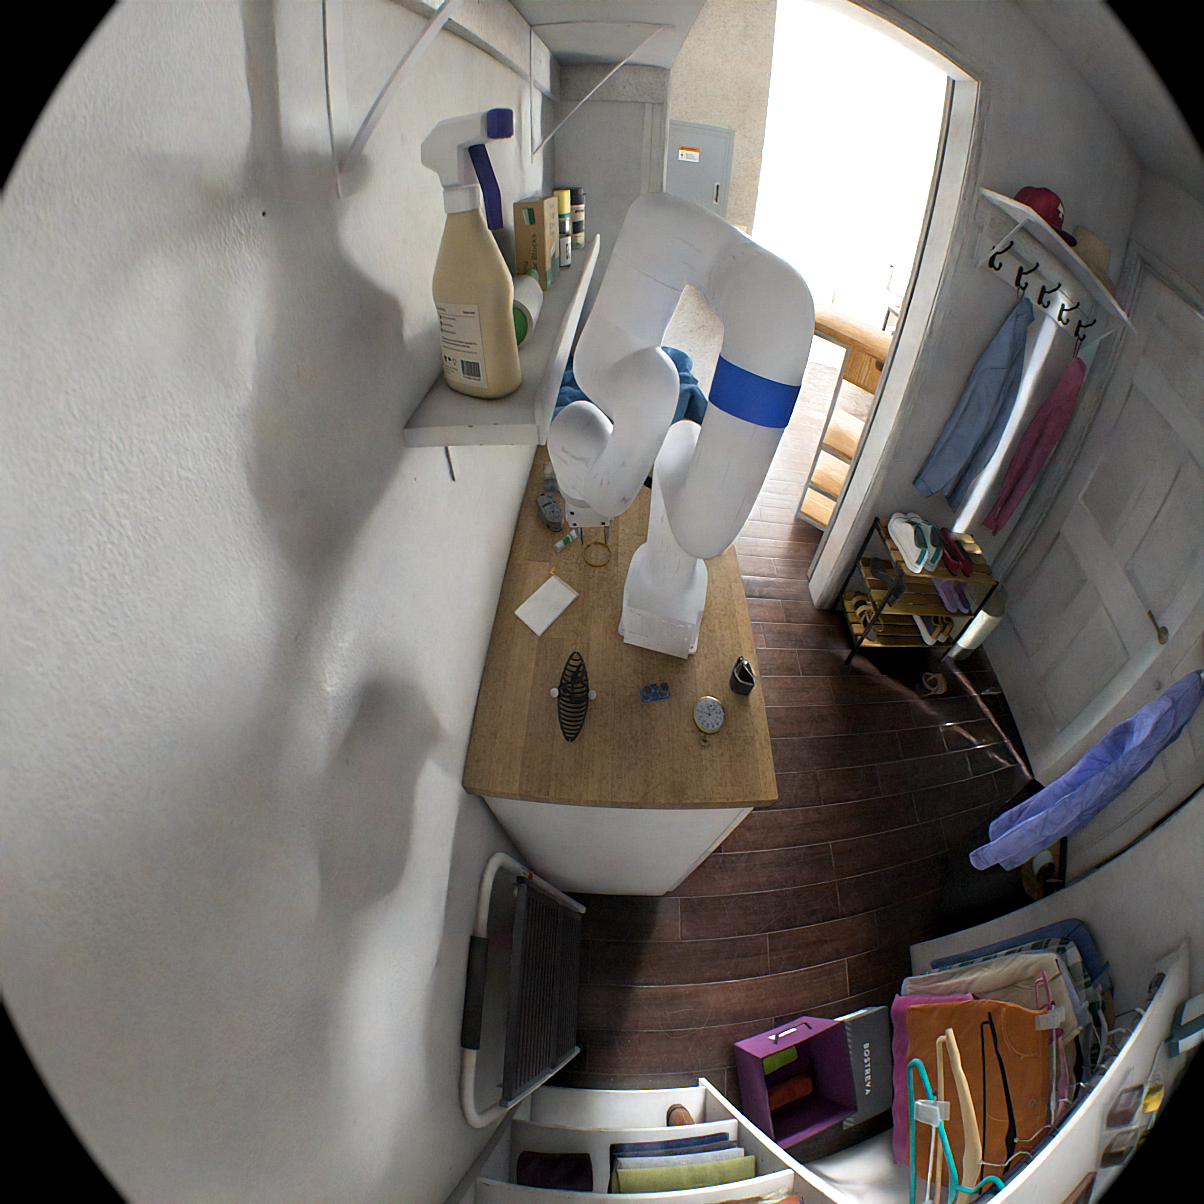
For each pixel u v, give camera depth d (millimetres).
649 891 1145
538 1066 552
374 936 267
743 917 1173
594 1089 855
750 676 586
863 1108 659
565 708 580
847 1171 517
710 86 1314
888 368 1273
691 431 471
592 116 755
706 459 358
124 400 74
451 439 338
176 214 71
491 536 640
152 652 101
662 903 1209
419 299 326
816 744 1536
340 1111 155
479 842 585
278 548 189
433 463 406
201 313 106
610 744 551
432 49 215
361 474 274
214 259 104
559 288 588
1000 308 880
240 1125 68
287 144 120
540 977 641
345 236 201
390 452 315
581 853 776
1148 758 269
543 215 497
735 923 1163
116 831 68
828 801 1396
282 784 187
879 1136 624
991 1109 247
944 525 1549
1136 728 288
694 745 553
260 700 174
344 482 253
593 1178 479
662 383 372
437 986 377
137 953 59
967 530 1550
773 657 1778
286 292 161
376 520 302
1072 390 852
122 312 62
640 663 627
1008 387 958
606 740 554
